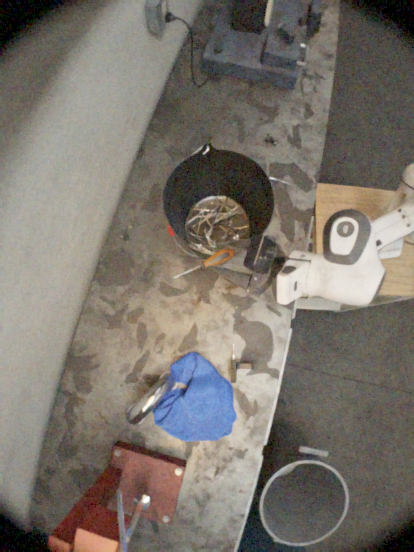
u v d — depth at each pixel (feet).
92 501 1.999
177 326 3.078
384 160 6.745
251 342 3.048
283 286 1.682
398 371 5.745
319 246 3.558
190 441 2.847
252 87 3.714
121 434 2.853
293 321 5.954
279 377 3.134
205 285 3.169
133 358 3.010
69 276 2.730
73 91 2.012
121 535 1.519
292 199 3.379
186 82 3.728
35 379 2.505
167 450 2.826
